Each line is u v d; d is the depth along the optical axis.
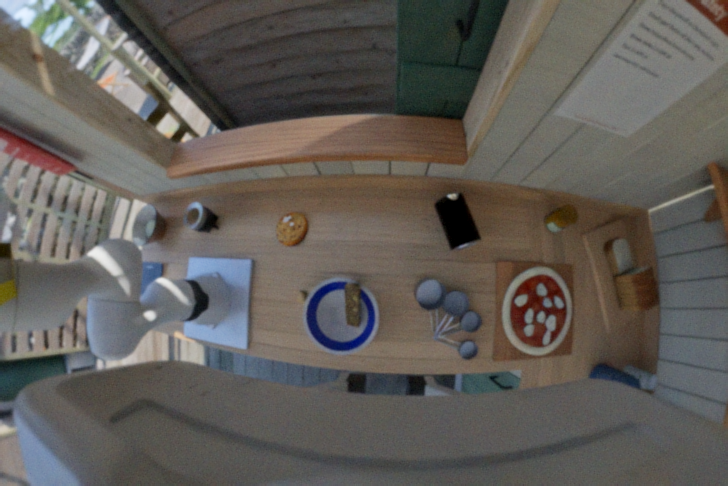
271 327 0.633
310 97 1.155
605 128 0.288
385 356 0.600
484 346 0.583
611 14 0.114
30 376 0.841
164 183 0.621
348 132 0.487
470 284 0.612
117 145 0.376
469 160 0.506
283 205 0.687
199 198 0.723
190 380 0.063
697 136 0.193
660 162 0.307
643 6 0.085
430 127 0.475
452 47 0.305
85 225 1.630
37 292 0.148
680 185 0.346
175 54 0.699
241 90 1.042
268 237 0.675
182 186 0.659
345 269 0.643
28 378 0.816
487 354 0.579
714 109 0.128
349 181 0.636
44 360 1.041
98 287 0.252
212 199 0.716
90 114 0.264
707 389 0.253
